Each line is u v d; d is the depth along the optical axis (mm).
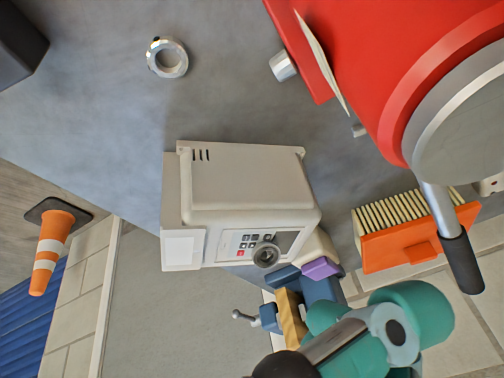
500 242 705
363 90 119
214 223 265
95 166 315
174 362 1029
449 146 101
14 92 242
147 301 1244
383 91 106
